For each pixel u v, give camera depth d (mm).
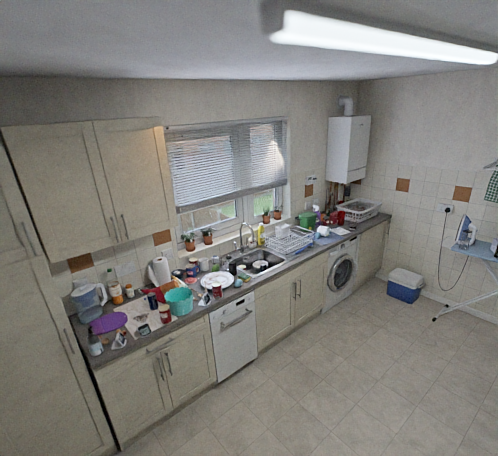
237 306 2422
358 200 3919
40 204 1594
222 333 2404
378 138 3560
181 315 2102
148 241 2395
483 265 3134
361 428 2249
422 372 2681
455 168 3062
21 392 1589
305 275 2936
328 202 3673
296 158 3224
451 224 3246
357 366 2776
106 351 1820
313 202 3600
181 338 2146
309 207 3565
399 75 2969
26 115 1700
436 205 3302
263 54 1308
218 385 2657
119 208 1864
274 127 2940
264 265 2808
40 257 1463
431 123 3102
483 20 908
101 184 1758
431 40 1018
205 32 874
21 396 1595
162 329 1980
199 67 1618
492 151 2798
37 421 1688
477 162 2909
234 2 635
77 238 1764
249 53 1264
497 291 2936
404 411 2355
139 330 1912
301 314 3106
